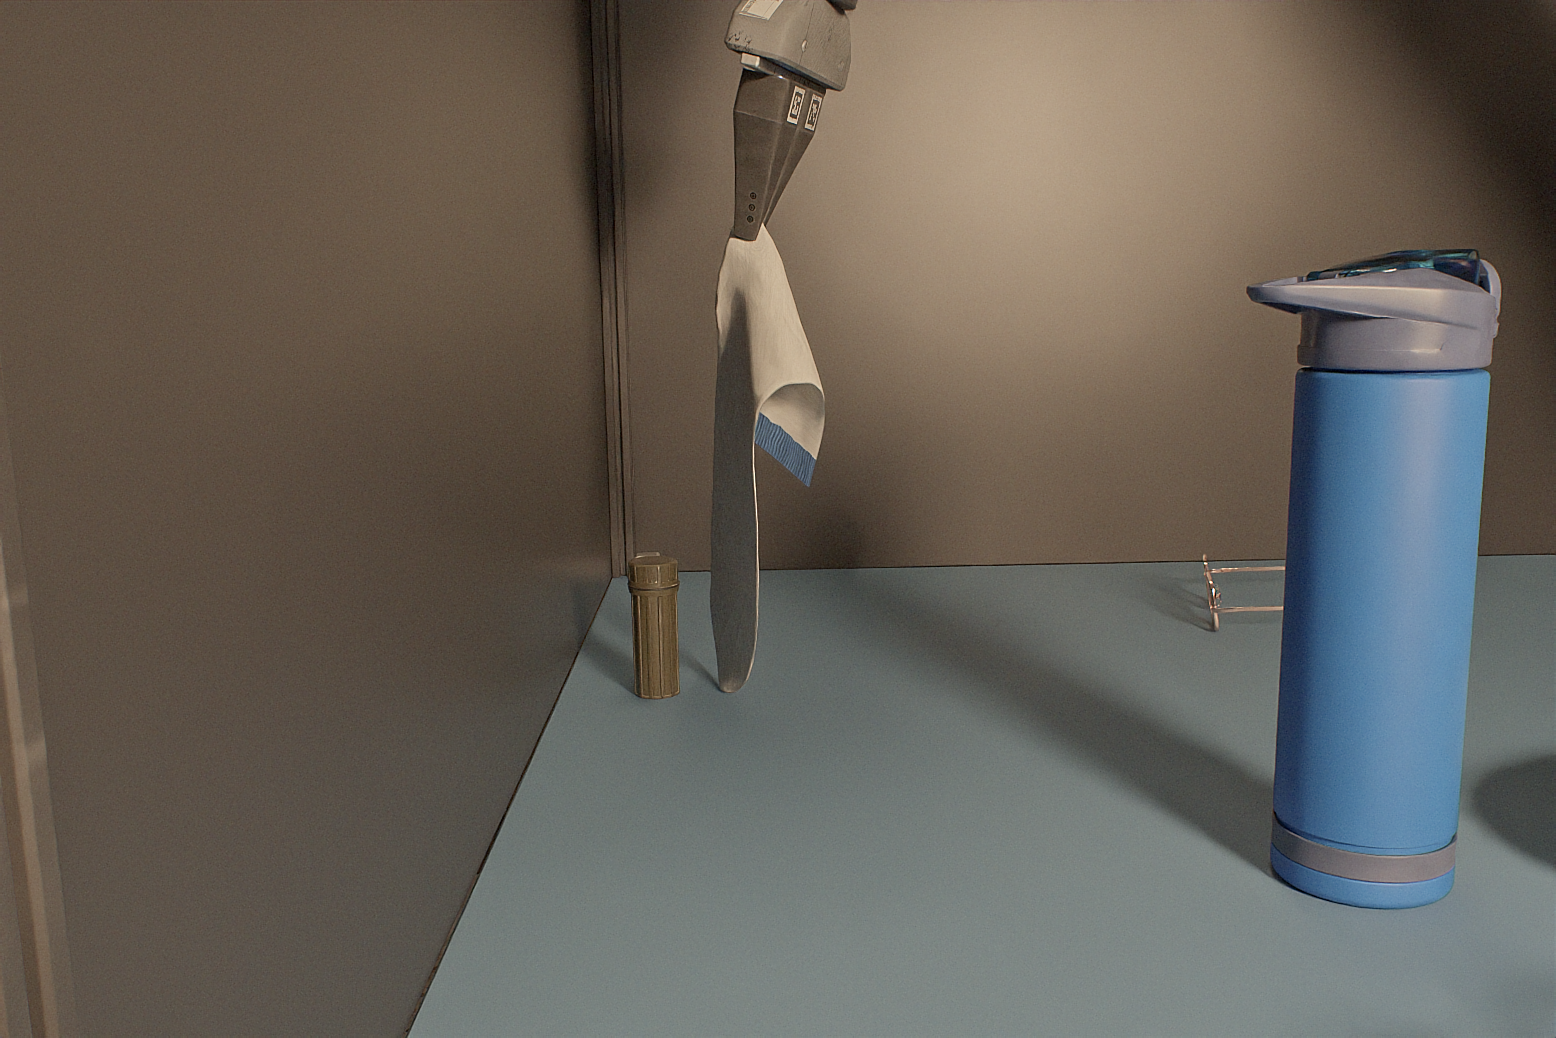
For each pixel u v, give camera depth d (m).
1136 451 1.190
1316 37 1.131
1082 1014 0.479
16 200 0.233
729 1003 0.490
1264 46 1.132
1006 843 0.622
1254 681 0.858
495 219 0.673
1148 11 1.125
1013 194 1.149
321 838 0.388
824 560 1.202
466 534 0.591
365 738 0.434
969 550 1.203
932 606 1.063
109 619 0.264
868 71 1.130
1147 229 1.156
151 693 0.281
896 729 0.779
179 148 0.301
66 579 0.248
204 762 0.308
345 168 0.424
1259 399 1.183
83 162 0.257
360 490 0.434
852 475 1.189
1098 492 1.195
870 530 1.198
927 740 0.760
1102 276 1.163
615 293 1.143
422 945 0.501
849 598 1.093
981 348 1.172
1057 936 0.535
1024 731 0.772
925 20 1.124
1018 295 1.164
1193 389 1.181
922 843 0.624
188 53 0.306
